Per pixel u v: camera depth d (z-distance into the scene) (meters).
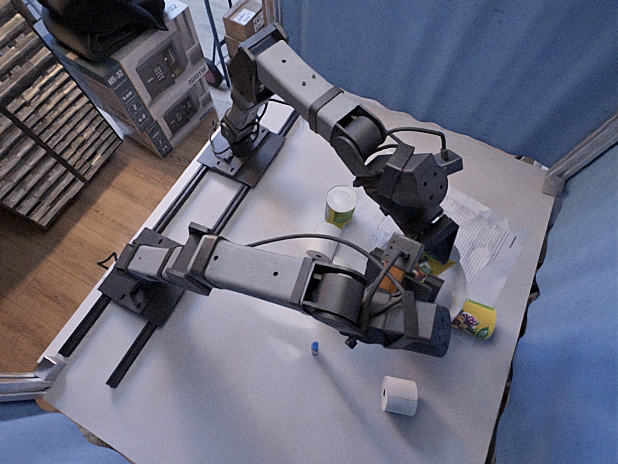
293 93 0.512
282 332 0.799
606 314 0.586
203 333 0.798
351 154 0.495
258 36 0.527
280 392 0.749
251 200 0.938
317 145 1.010
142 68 1.526
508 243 0.886
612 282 0.599
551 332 0.699
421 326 0.379
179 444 0.710
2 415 0.636
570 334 0.637
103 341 0.792
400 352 0.781
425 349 0.392
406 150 0.475
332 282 0.388
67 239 1.811
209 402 0.741
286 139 1.019
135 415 0.732
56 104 1.475
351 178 0.965
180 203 0.918
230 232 0.900
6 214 1.870
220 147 0.976
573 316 0.663
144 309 0.791
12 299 1.685
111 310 0.820
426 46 0.845
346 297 0.379
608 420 0.490
